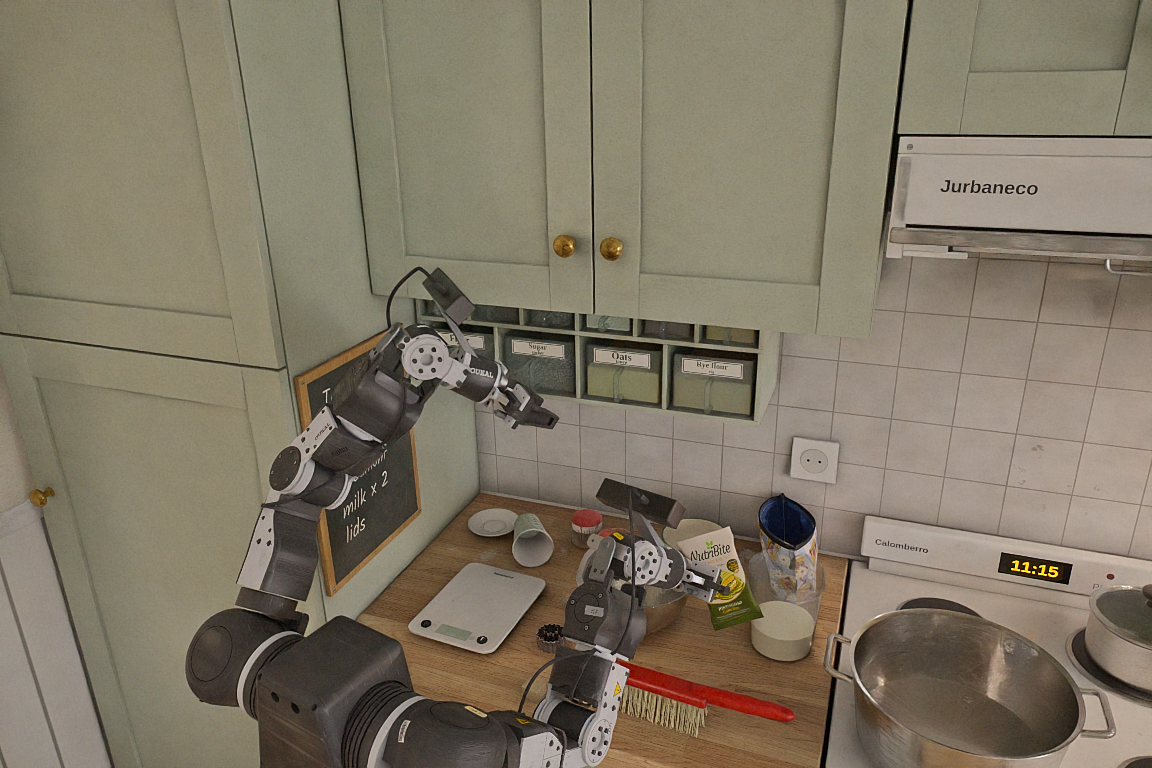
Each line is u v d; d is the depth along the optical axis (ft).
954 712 4.014
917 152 3.397
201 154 3.749
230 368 4.107
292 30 3.826
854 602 4.893
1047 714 3.812
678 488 5.602
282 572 3.209
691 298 3.964
